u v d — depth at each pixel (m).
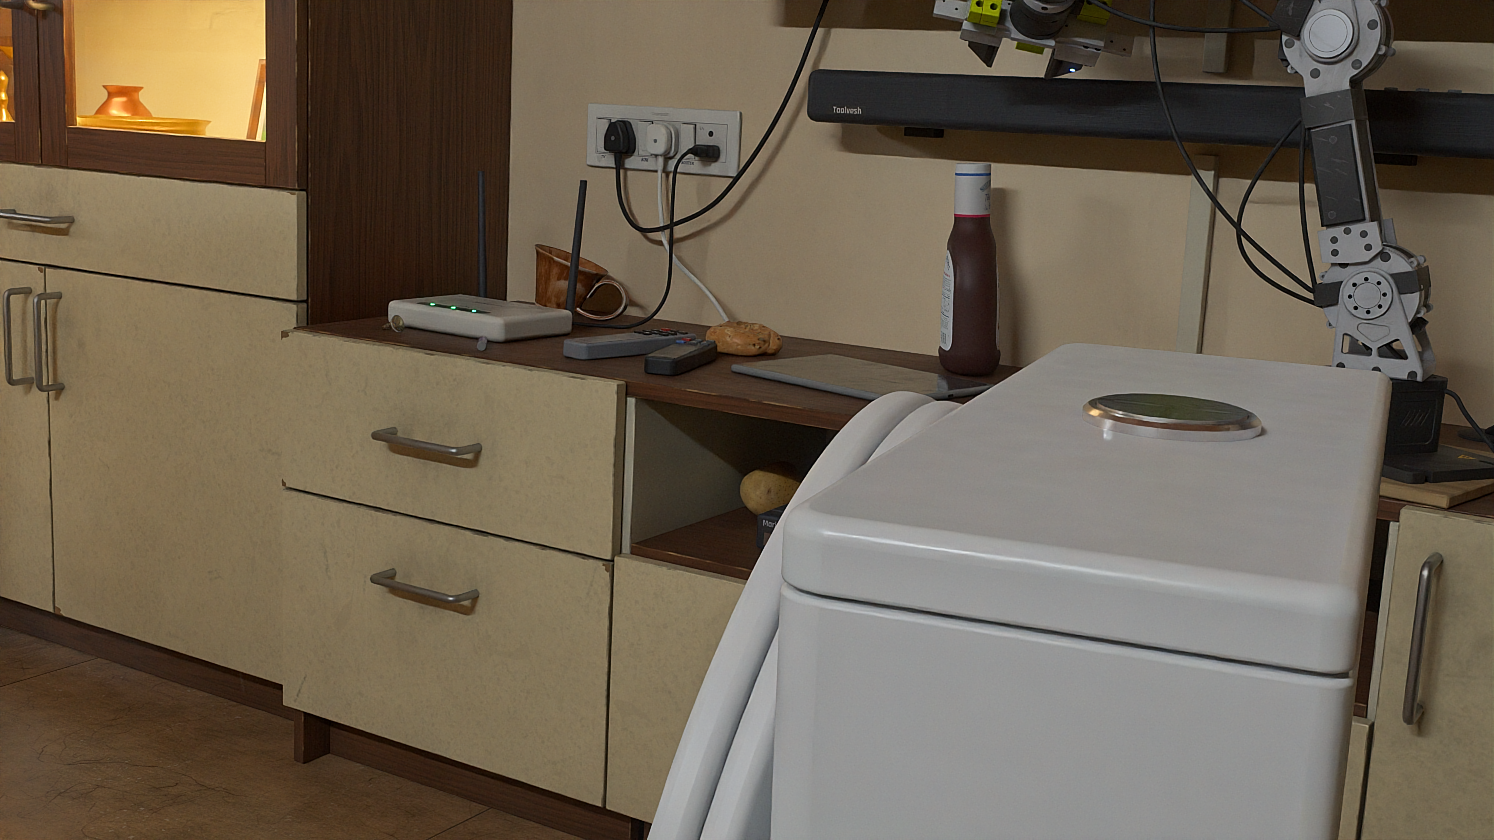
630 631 1.828
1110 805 0.364
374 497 2.009
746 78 2.182
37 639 2.591
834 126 2.123
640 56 2.266
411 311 2.099
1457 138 1.647
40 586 2.468
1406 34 1.752
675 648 1.799
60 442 2.398
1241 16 1.839
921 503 0.396
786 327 2.199
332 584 2.067
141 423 2.298
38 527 2.452
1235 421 0.495
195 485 2.255
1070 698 0.363
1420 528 1.376
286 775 2.133
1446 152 1.657
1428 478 1.425
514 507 1.894
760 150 2.185
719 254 2.240
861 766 0.384
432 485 1.956
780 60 2.152
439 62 2.260
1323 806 0.348
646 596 1.811
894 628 0.375
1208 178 1.863
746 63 2.179
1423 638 1.349
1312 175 1.821
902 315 2.107
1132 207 1.932
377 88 2.171
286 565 2.107
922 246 2.080
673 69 2.240
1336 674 0.347
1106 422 0.499
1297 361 1.855
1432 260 1.767
